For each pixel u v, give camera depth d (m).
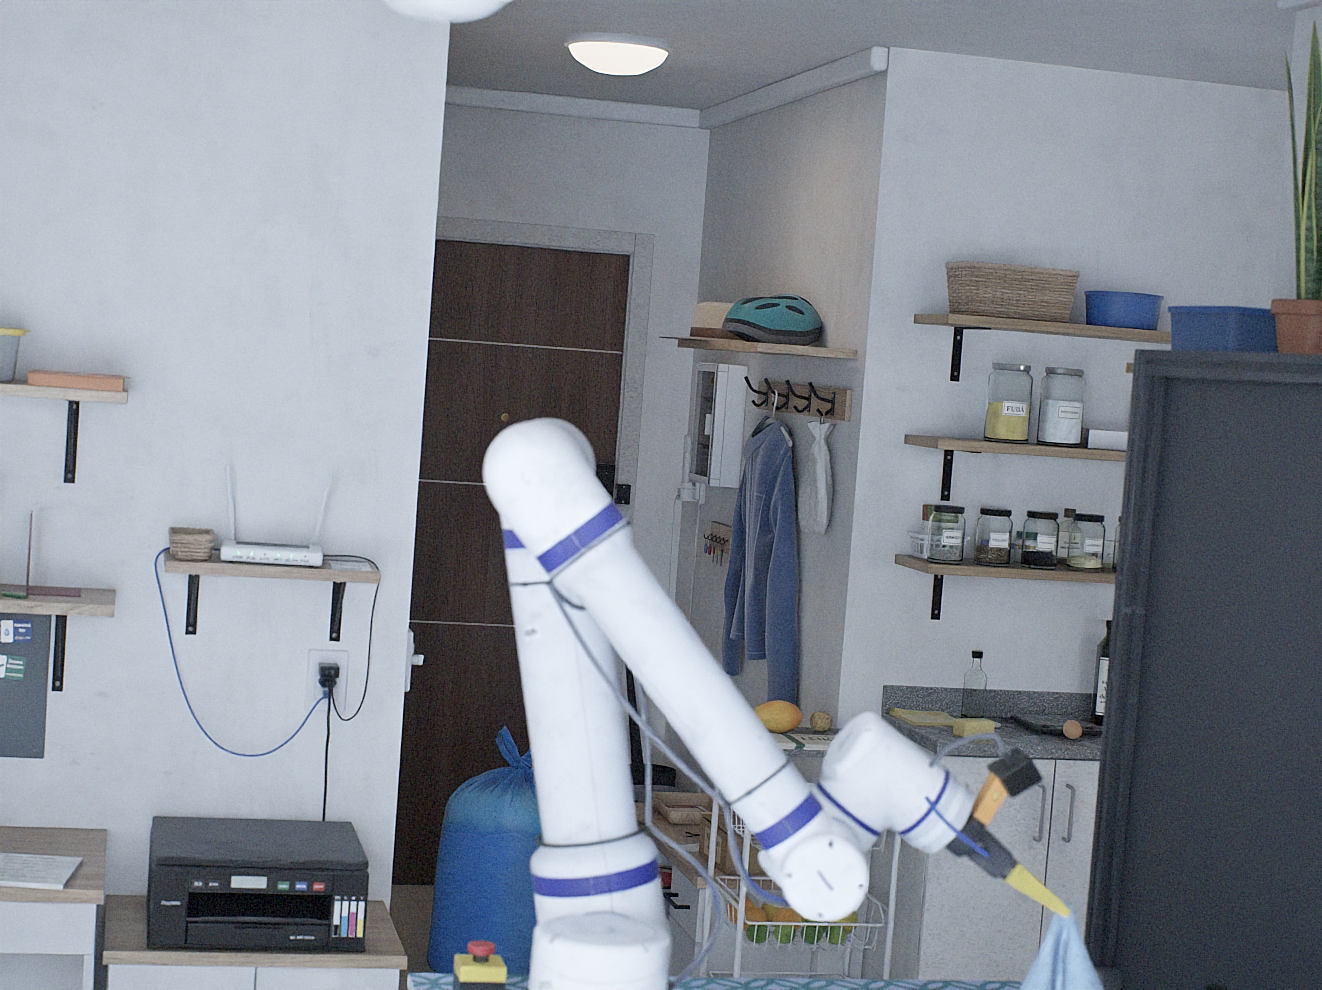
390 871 4.566
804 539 6.072
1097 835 3.656
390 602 4.529
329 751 4.522
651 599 2.626
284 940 4.124
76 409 4.363
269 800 4.502
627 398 7.355
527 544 2.638
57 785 4.409
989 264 5.466
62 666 4.390
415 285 4.496
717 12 5.271
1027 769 2.780
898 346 5.671
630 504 7.382
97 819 4.430
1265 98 5.845
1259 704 3.234
